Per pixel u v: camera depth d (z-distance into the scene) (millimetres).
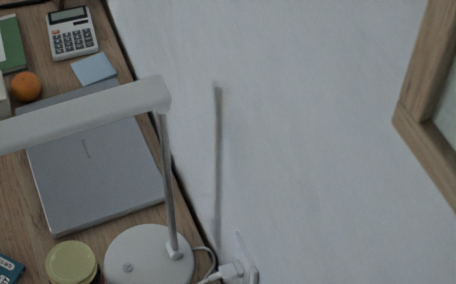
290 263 667
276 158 615
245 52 614
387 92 383
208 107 811
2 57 1307
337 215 510
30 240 1042
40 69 1310
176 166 1160
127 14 1215
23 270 997
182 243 1037
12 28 1369
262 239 745
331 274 560
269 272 757
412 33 339
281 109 564
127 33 1278
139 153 1153
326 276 574
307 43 473
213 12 676
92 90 1251
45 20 1414
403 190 397
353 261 504
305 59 485
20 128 693
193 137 948
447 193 311
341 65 431
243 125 688
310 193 554
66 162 1132
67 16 1397
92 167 1127
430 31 289
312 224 571
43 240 1044
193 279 1012
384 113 393
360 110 423
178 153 1103
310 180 546
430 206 370
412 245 404
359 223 474
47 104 1222
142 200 1086
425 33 293
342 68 431
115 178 1114
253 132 661
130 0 1142
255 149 671
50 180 1104
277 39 527
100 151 1152
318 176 526
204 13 710
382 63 379
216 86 747
